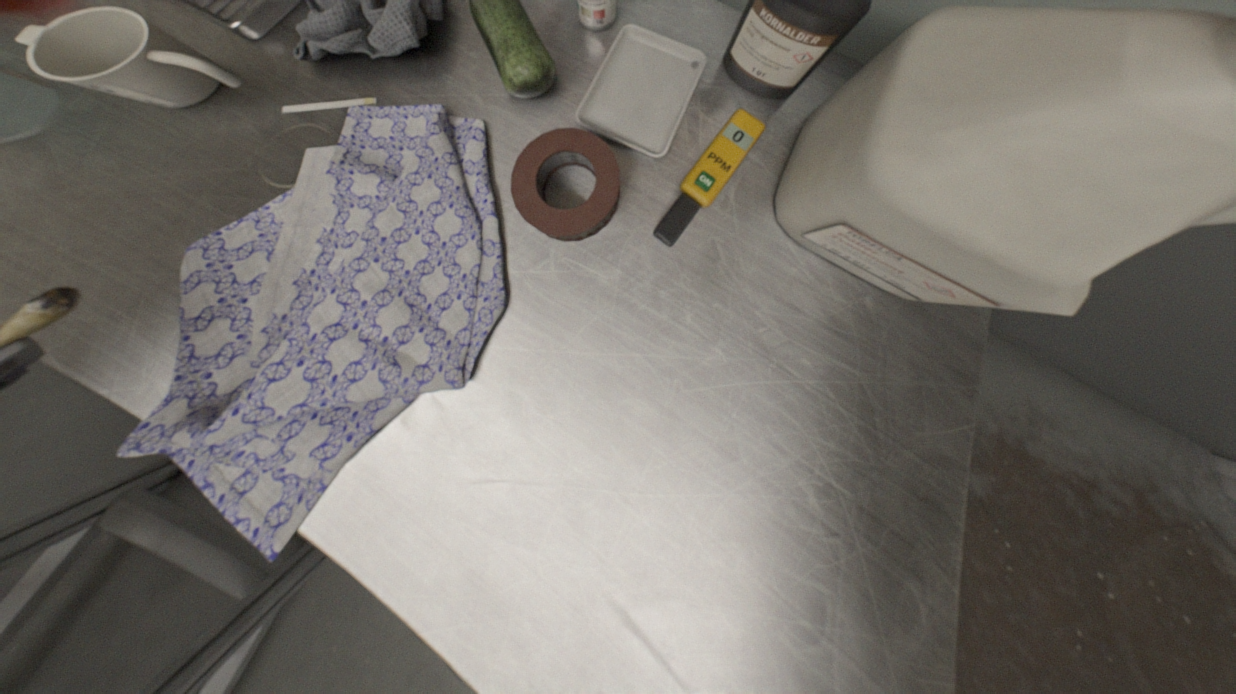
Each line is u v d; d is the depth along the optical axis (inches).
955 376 14.82
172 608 40.15
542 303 15.37
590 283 15.62
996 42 9.59
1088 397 45.77
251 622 33.39
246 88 18.34
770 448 13.98
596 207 14.46
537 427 14.09
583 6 18.02
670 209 15.96
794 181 15.05
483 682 12.35
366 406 13.79
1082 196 8.31
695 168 16.40
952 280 11.72
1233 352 29.22
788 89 17.31
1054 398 45.60
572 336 15.00
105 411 44.76
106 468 43.31
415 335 14.27
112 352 14.98
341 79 18.54
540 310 15.29
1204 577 41.91
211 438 12.50
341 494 13.59
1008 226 9.09
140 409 14.43
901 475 13.87
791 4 13.07
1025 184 8.59
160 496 39.16
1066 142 8.07
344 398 13.26
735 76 18.21
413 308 14.63
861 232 12.15
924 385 14.70
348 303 14.28
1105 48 8.08
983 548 41.54
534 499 13.49
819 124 15.41
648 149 17.35
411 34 17.25
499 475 13.68
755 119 17.16
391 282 14.77
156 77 16.34
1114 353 37.11
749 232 16.35
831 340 15.08
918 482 13.83
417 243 15.38
